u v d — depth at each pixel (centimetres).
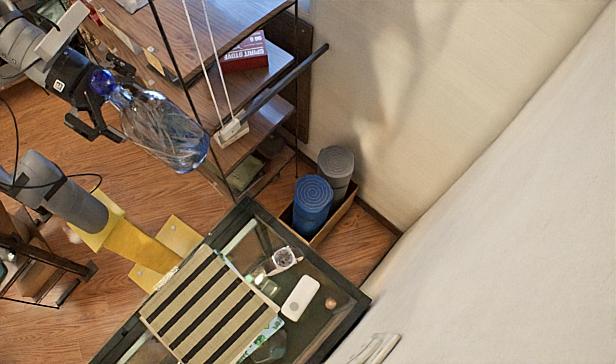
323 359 74.3
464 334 21.2
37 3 154.6
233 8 77.9
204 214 173.0
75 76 45.5
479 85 74.7
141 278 158.9
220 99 95.4
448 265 39.9
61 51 41.1
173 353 66.4
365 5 80.6
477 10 60.8
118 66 53.0
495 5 57.1
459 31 67.8
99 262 161.7
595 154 19.6
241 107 96.7
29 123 190.8
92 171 179.7
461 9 63.3
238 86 97.1
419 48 79.6
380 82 99.4
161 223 170.6
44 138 186.8
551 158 29.0
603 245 12.9
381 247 169.5
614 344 8.4
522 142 47.1
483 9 59.6
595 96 26.0
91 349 145.5
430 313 32.1
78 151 184.0
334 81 114.9
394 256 117.2
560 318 12.6
